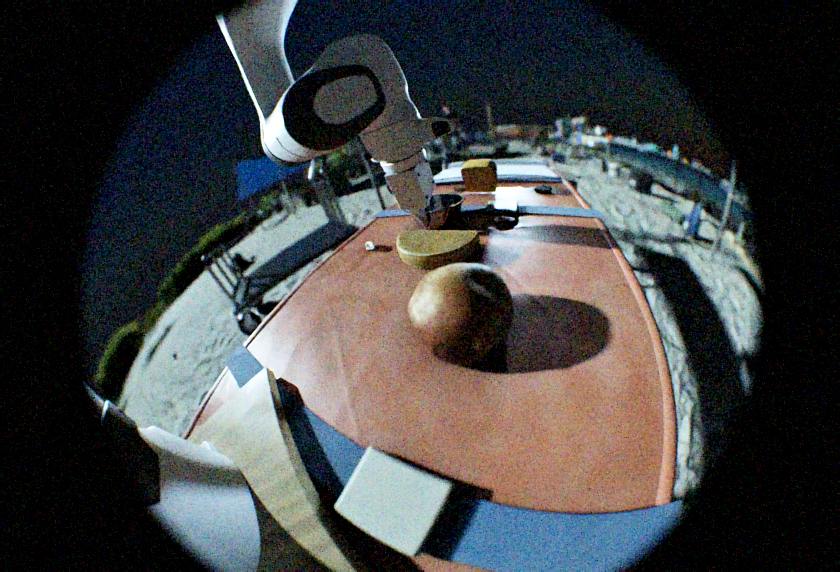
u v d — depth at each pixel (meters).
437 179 0.692
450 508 0.084
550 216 0.331
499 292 0.163
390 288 0.281
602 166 2.543
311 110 0.108
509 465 0.098
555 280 0.211
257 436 0.125
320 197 1.516
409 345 0.201
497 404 0.135
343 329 0.242
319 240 1.357
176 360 1.318
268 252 2.986
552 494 0.071
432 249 0.276
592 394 0.109
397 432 0.137
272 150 0.170
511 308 0.161
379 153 0.219
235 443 0.118
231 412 0.147
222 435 0.124
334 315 0.266
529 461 0.095
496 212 0.382
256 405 0.153
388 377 0.178
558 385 0.127
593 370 0.122
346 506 0.086
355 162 7.823
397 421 0.145
